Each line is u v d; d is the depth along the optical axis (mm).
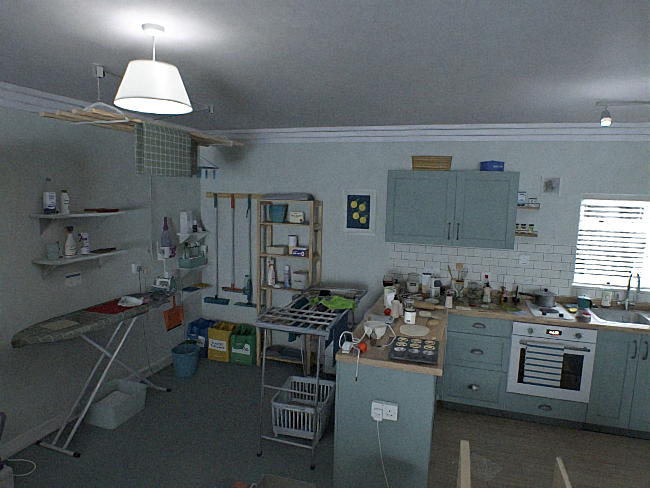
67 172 3013
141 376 3506
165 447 2861
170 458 2744
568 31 1526
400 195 3632
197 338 4438
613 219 3486
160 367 4117
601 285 3570
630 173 3349
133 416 3239
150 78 1518
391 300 3203
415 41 1695
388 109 3097
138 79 1512
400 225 3661
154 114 3522
